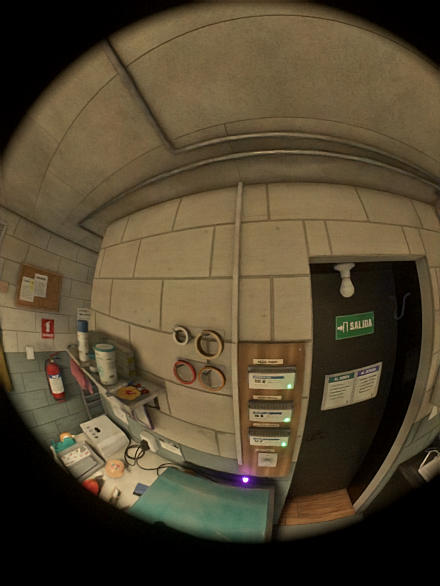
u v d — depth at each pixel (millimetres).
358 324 598
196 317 441
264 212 507
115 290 524
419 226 401
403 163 275
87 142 165
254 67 121
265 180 538
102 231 762
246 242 485
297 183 528
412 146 200
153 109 186
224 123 290
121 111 143
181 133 298
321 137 302
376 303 607
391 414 316
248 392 345
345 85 124
